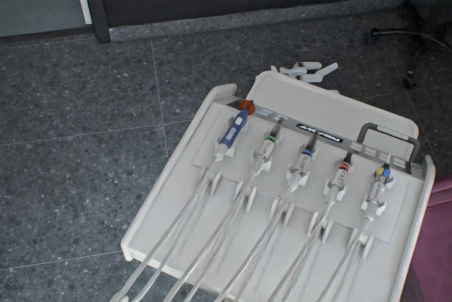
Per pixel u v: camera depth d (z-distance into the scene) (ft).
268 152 3.572
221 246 3.385
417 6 10.262
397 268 3.328
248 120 3.877
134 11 9.263
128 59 9.493
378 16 10.131
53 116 8.835
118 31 9.511
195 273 3.292
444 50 9.215
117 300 2.072
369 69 9.455
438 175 8.365
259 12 9.711
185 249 3.372
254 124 3.859
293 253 3.368
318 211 3.510
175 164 3.679
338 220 3.479
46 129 8.700
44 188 8.146
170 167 3.645
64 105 8.954
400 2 10.103
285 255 3.361
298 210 3.523
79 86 9.165
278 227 3.458
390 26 10.001
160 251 3.362
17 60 9.443
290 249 3.382
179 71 9.368
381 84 9.285
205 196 3.566
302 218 3.494
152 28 9.588
